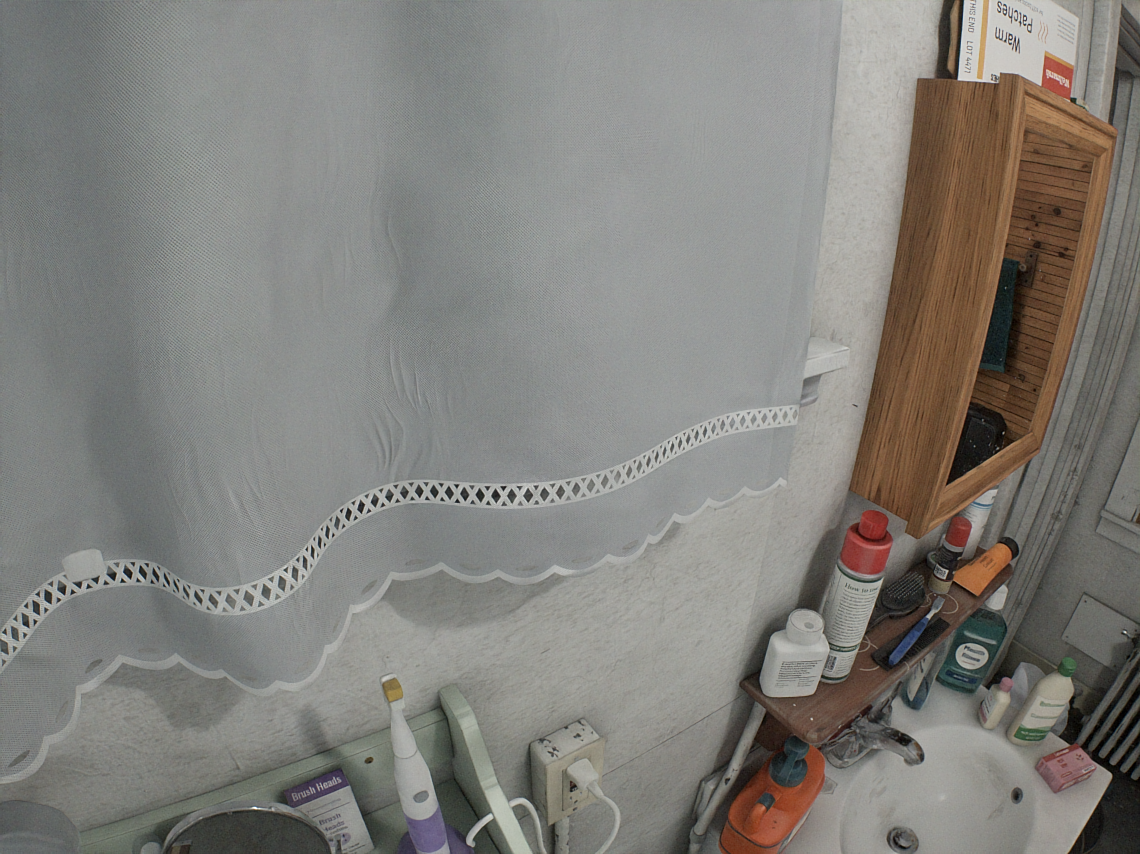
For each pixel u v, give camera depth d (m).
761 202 0.386
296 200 0.256
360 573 0.366
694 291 0.387
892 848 0.955
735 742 0.896
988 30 0.516
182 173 0.195
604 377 0.350
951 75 0.552
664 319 0.372
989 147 0.507
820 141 0.382
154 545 0.281
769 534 0.696
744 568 0.695
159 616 0.304
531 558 0.391
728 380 0.440
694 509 0.464
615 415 0.364
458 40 0.262
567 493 0.373
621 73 0.284
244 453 0.257
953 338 0.597
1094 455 1.682
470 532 0.381
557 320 0.322
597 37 0.271
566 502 0.376
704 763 0.868
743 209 0.382
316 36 0.239
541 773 0.604
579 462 0.366
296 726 0.447
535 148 0.282
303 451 0.295
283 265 0.258
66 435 0.254
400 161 0.288
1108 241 1.364
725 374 0.436
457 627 0.496
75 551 0.275
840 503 0.765
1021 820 0.865
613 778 0.738
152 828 0.389
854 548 0.709
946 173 0.553
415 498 0.371
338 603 0.347
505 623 0.523
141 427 0.243
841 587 0.735
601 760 0.629
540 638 0.555
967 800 0.990
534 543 0.386
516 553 0.388
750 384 0.450
